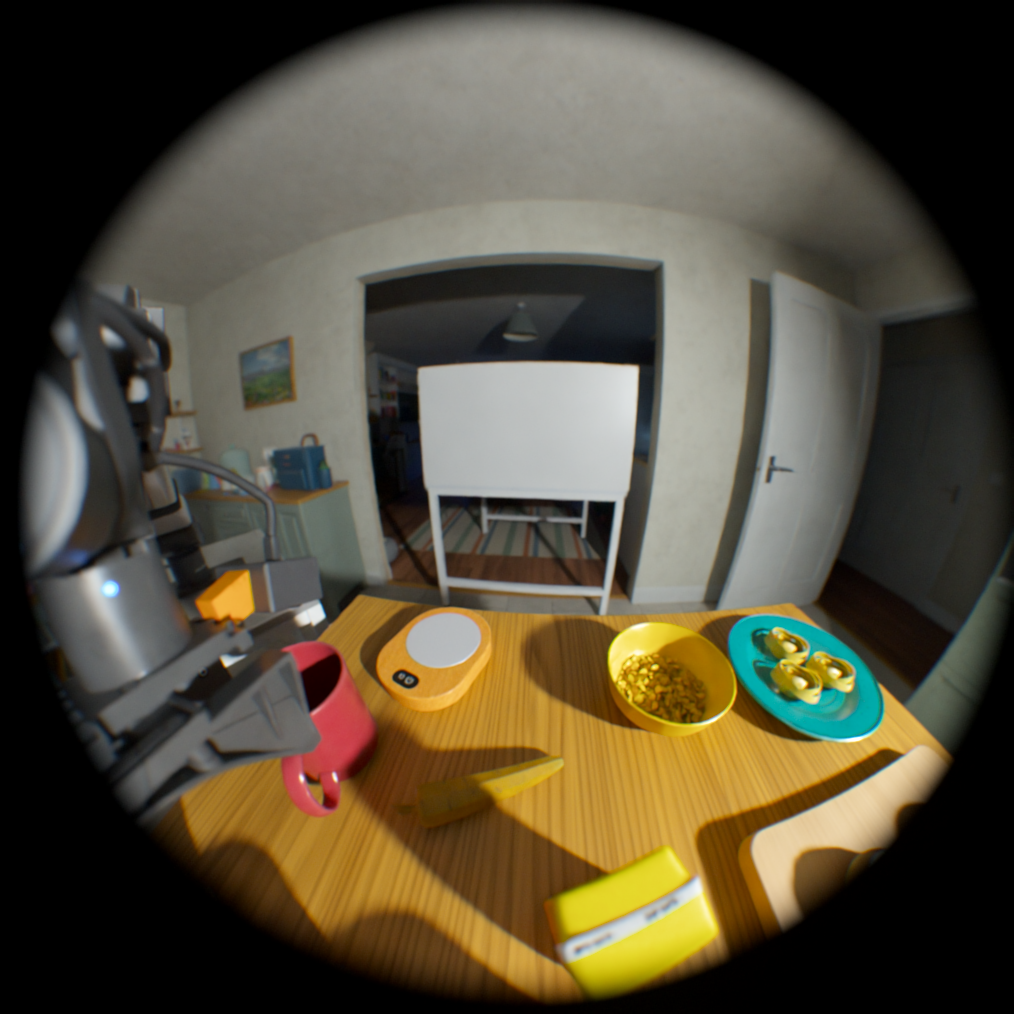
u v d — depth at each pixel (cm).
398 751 18.1
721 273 106.9
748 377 123.3
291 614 31.6
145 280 76.0
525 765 16.6
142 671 5.2
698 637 25.5
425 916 7.2
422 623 31.8
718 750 16.9
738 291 108.7
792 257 95.4
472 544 257.8
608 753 18.5
